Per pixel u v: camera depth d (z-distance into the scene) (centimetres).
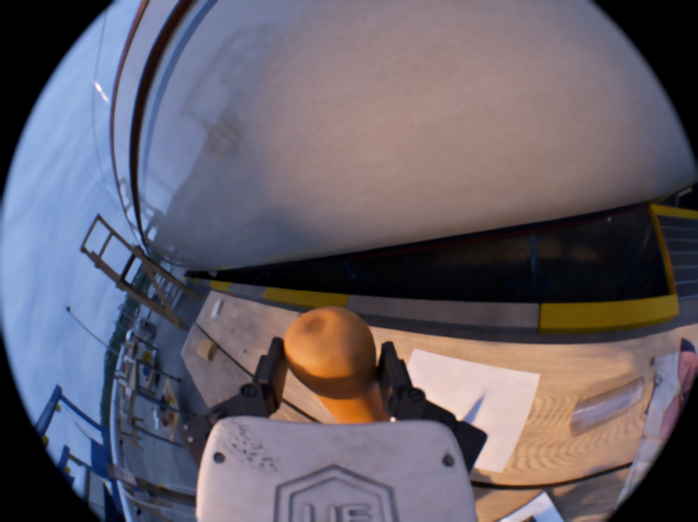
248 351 71.0
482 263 272.2
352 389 12.6
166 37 13.3
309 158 46.7
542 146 29.4
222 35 19.1
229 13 14.6
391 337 45.3
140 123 37.2
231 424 6.6
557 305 67.3
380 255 124.8
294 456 5.9
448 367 35.2
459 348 36.0
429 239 81.7
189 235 110.3
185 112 35.6
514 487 15.9
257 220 77.6
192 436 6.9
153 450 199.0
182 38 16.3
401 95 29.7
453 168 42.3
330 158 46.0
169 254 197.4
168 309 301.0
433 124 33.6
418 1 13.2
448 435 7.0
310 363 11.6
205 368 83.4
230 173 54.7
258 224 80.5
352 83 29.2
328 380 11.6
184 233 109.6
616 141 15.6
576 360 21.5
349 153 43.9
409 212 61.6
